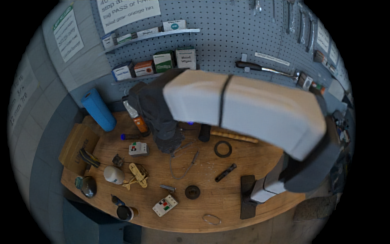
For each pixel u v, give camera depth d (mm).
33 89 194
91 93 462
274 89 78
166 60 391
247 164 447
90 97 442
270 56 348
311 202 401
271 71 382
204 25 309
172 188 403
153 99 152
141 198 407
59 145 499
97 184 442
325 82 254
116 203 377
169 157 517
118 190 428
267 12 172
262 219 273
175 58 444
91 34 294
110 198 400
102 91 619
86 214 362
